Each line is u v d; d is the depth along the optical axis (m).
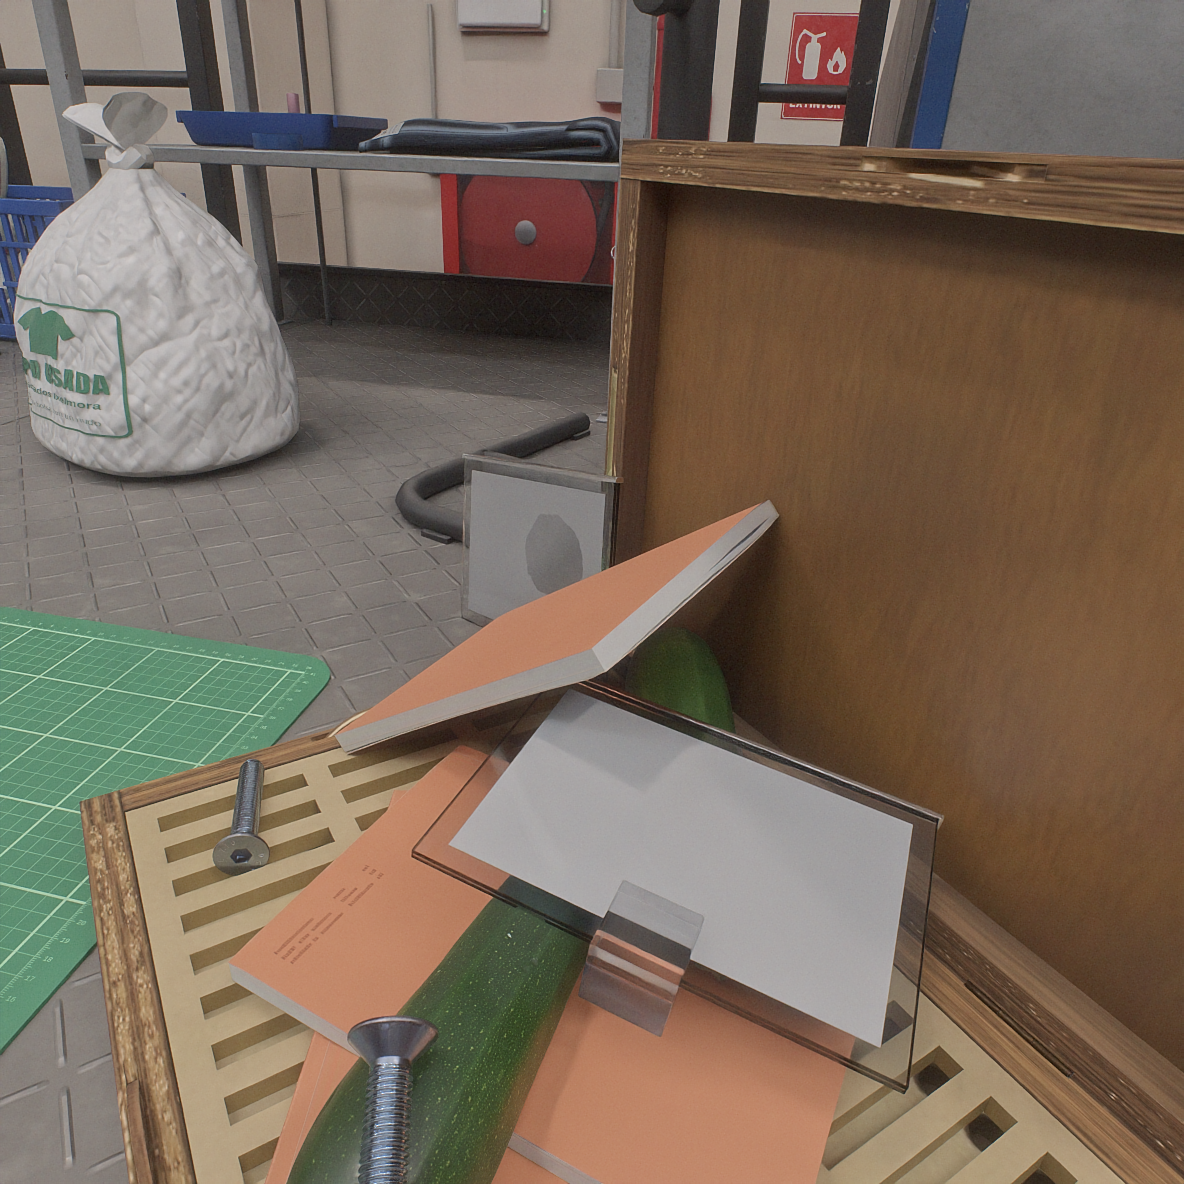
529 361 1.394
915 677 0.356
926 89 0.880
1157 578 0.265
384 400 1.158
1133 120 0.854
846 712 0.395
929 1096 0.300
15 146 1.712
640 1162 0.256
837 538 0.377
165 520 0.778
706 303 0.418
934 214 0.303
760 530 0.392
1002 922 0.344
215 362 0.823
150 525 0.767
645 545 0.510
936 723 0.351
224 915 0.368
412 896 0.340
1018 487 0.298
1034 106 0.868
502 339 1.542
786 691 0.428
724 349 0.414
